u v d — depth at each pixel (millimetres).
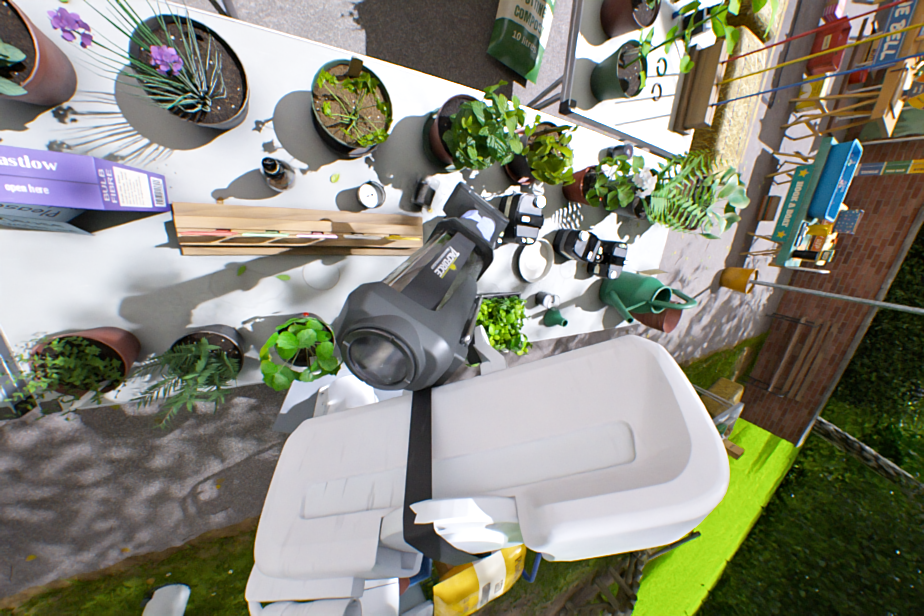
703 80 889
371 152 552
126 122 395
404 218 630
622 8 644
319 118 441
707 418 86
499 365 147
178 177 444
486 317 726
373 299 118
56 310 421
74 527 1052
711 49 857
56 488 987
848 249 4025
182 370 438
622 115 846
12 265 382
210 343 482
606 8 678
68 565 1079
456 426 121
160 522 1208
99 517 1085
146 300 474
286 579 106
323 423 149
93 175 291
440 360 124
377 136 455
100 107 377
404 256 675
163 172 433
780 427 4916
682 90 930
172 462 1159
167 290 484
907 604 2085
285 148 501
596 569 4701
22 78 290
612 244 900
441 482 108
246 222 467
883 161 3632
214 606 1475
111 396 489
